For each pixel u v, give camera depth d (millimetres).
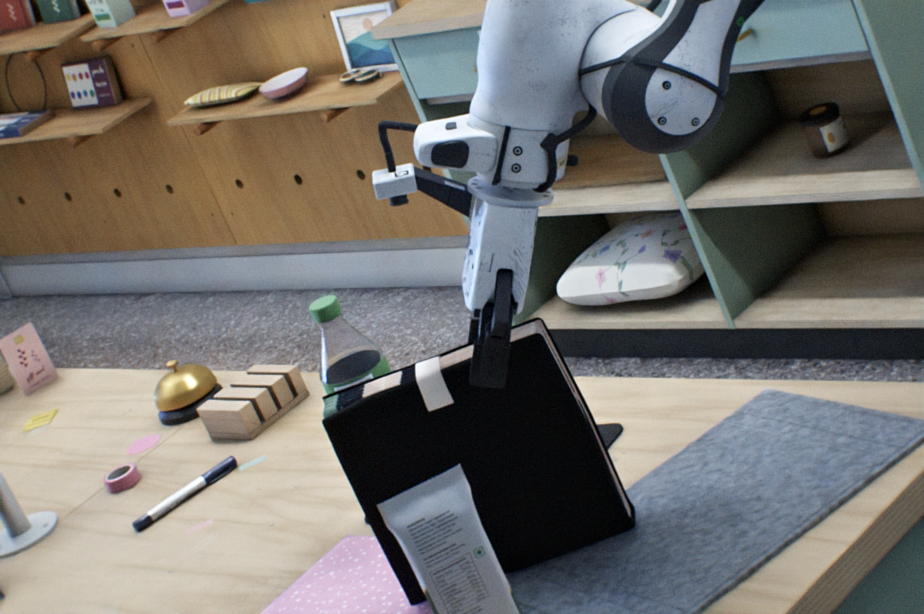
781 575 2081
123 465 2890
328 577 2430
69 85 6325
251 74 5849
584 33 2093
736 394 2436
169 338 6338
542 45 2062
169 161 6267
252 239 6203
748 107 4793
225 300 6436
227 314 6326
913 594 2156
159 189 6364
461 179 5074
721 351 4850
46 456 3070
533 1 2054
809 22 4206
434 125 2138
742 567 2110
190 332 6314
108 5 5832
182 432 2955
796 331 4681
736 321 4746
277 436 2822
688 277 4878
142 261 6700
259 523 2618
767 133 4820
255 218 6147
